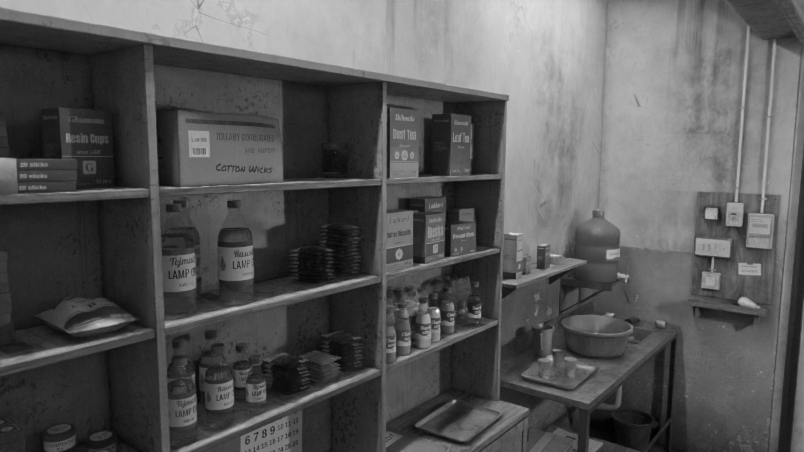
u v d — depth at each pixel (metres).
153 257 1.246
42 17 1.038
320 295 1.643
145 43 1.189
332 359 1.759
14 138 1.232
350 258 1.795
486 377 2.522
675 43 3.548
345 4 1.958
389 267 1.914
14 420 1.273
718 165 3.463
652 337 3.400
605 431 3.983
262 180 1.474
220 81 1.603
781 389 3.369
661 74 3.611
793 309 3.295
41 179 1.077
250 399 1.534
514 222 3.008
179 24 1.506
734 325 3.488
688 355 3.661
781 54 3.227
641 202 3.752
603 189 3.894
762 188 3.314
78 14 1.317
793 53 3.193
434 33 2.354
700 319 3.600
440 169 2.149
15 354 1.105
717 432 3.598
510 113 2.887
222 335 1.672
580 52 3.488
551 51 3.186
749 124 3.349
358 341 1.930
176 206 1.342
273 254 1.793
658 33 3.601
